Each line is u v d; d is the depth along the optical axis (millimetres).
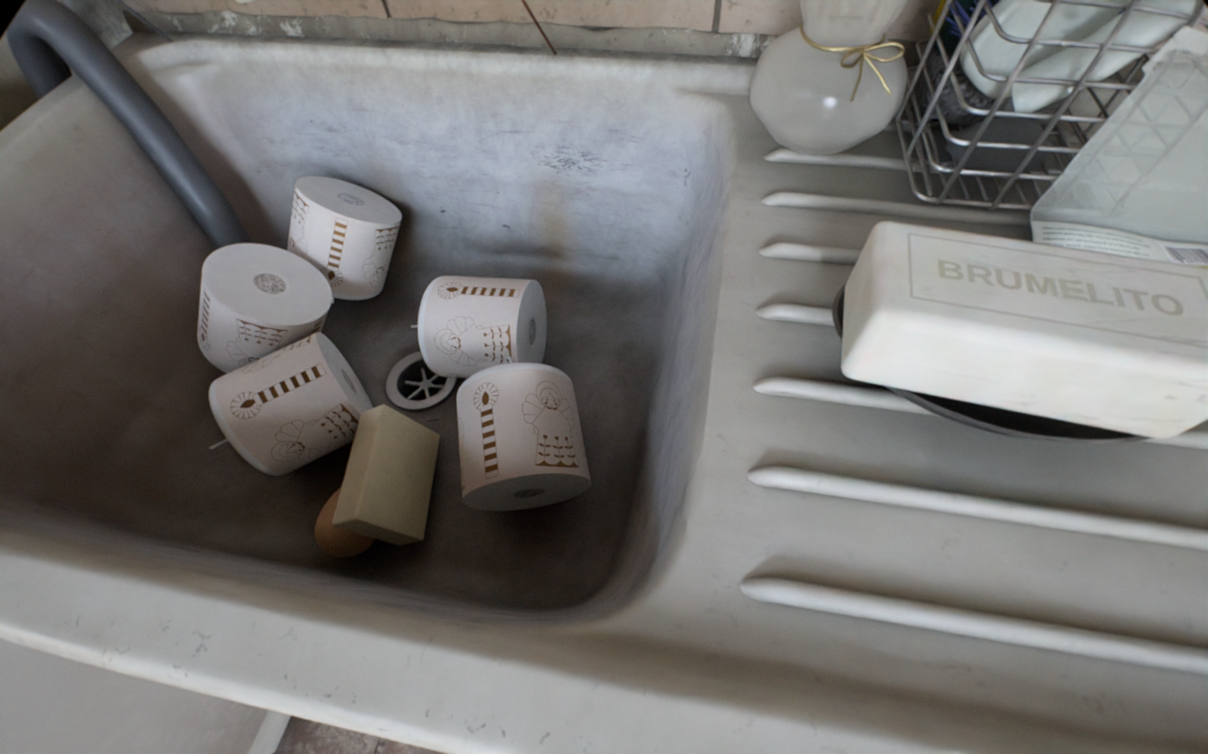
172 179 435
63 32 367
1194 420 169
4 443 349
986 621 173
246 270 395
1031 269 178
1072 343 161
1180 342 158
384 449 359
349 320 499
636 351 464
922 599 183
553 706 157
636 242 482
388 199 501
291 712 162
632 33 378
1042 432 200
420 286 521
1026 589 183
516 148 440
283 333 396
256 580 206
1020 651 172
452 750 155
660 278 486
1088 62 226
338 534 343
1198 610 176
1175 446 210
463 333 388
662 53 382
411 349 481
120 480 406
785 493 207
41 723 505
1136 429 180
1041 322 165
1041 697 165
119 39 466
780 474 205
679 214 436
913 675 170
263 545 375
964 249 184
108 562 190
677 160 413
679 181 422
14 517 280
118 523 375
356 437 367
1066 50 236
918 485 206
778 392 230
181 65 431
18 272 356
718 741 151
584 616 224
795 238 288
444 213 501
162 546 290
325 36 417
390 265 539
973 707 164
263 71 429
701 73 374
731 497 207
